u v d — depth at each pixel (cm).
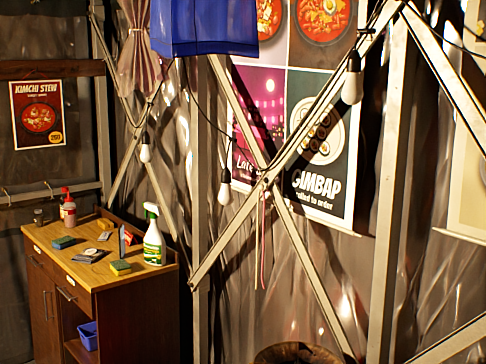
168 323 242.7
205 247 238.3
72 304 259.9
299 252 183.6
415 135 183.8
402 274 196.5
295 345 173.6
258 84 196.7
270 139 196.7
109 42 454.1
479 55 121.5
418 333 194.8
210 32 96.8
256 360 164.8
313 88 175.1
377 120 195.3
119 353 230.1
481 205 136.1
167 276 237.1
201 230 235.0
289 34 181.1
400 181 150.7
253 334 275.8
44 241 261.8
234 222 208.8
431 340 326.5
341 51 165.0
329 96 161.1
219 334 301.6
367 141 200.3
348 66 145.6
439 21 170.8
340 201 173.5
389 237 153.4
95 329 263.7
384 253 155.5
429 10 173.0
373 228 204.0
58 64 276.9
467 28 131.2
